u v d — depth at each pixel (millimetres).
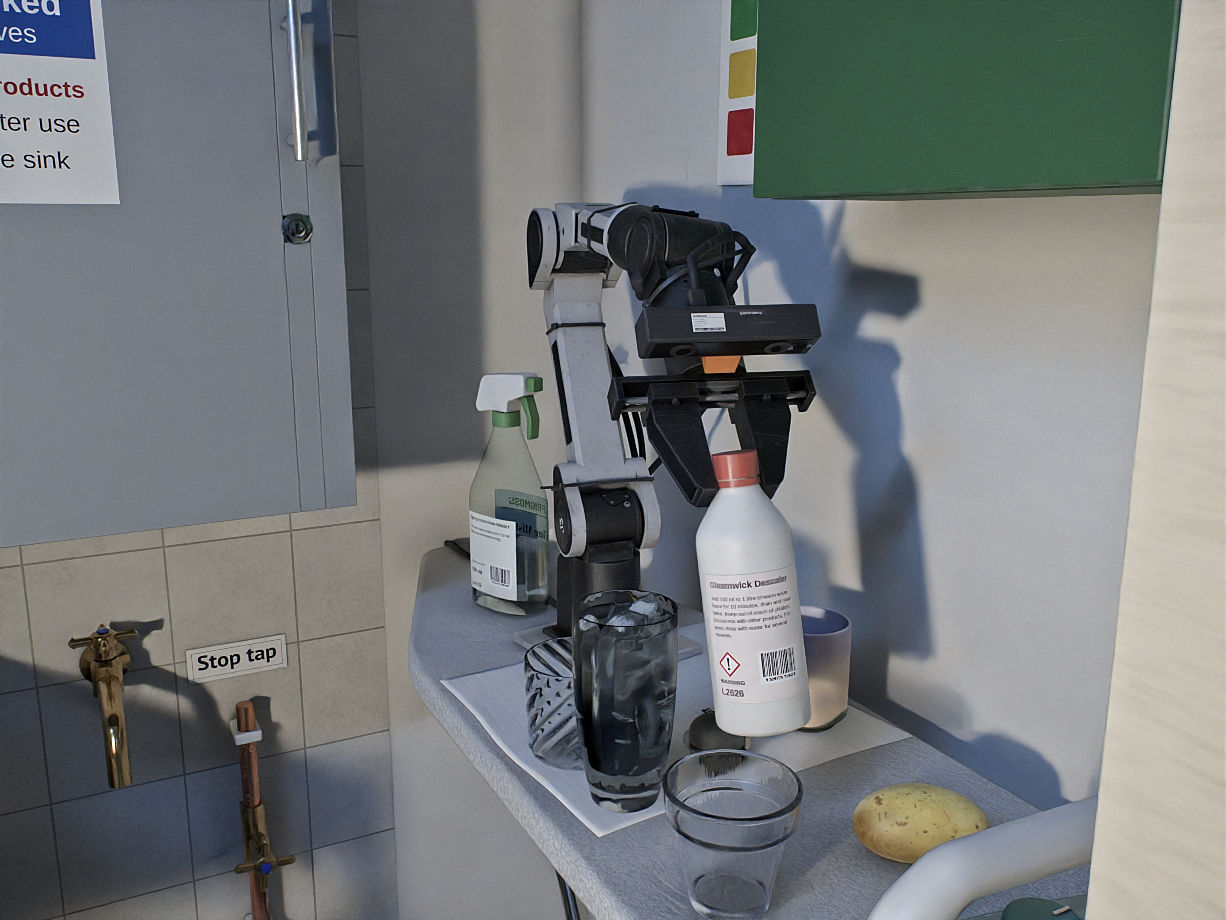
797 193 797
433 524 1436
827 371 1022
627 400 750
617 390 746
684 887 689
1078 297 765
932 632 929
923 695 947
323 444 1045
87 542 1238
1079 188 604
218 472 1004
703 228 824
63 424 935
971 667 892
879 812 705
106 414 950
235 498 1016
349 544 1385
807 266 1033
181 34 922
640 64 1277
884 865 713
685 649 1048
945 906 497
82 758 1280
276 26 956
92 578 1248
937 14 658
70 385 932
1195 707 234
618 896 681
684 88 1196
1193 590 231
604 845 736
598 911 688
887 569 973
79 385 935
